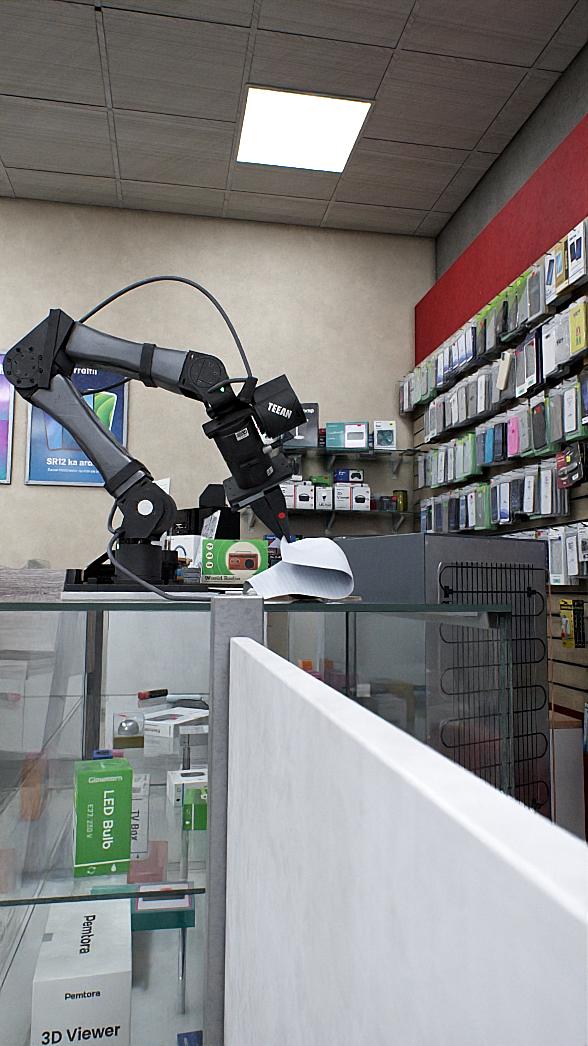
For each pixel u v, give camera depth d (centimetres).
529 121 341.1
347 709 29.0
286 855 36.4
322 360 439.8
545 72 311.6
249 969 49.7
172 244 429.9
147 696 210.9
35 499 403.3
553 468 281.7
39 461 404.9
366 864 22.4
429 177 392.4
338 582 105.7
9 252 412.8
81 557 404.9
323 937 27.9
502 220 335.2
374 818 21.6
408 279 454.4
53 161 380.4
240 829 57.3
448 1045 15.8
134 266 424.7
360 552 216.7
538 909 12.2
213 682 70.3
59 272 416.8
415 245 457.3
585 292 262.8
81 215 421.9
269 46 298.4
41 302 413.5
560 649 273.6
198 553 323.7
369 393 443.2
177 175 392.4
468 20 283.7
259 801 46.7
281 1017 36.7
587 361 252.2
